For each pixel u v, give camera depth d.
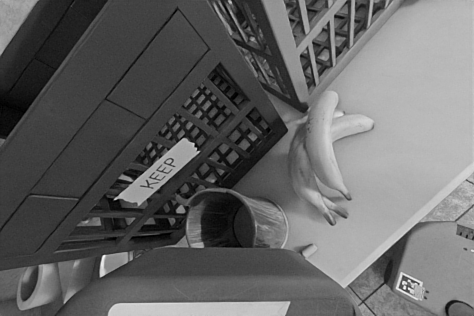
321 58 0.358
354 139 0.291
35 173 0.148
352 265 0.248
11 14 0.323
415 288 0.619
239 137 0.382
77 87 0.128
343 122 0.264
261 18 0.185
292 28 0.406
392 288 0.646
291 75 0.251
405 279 0.635
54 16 0.301
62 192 0.175
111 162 0.183
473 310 0.544
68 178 0.169
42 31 0.304
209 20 0.148
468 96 0.244
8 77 0.315
